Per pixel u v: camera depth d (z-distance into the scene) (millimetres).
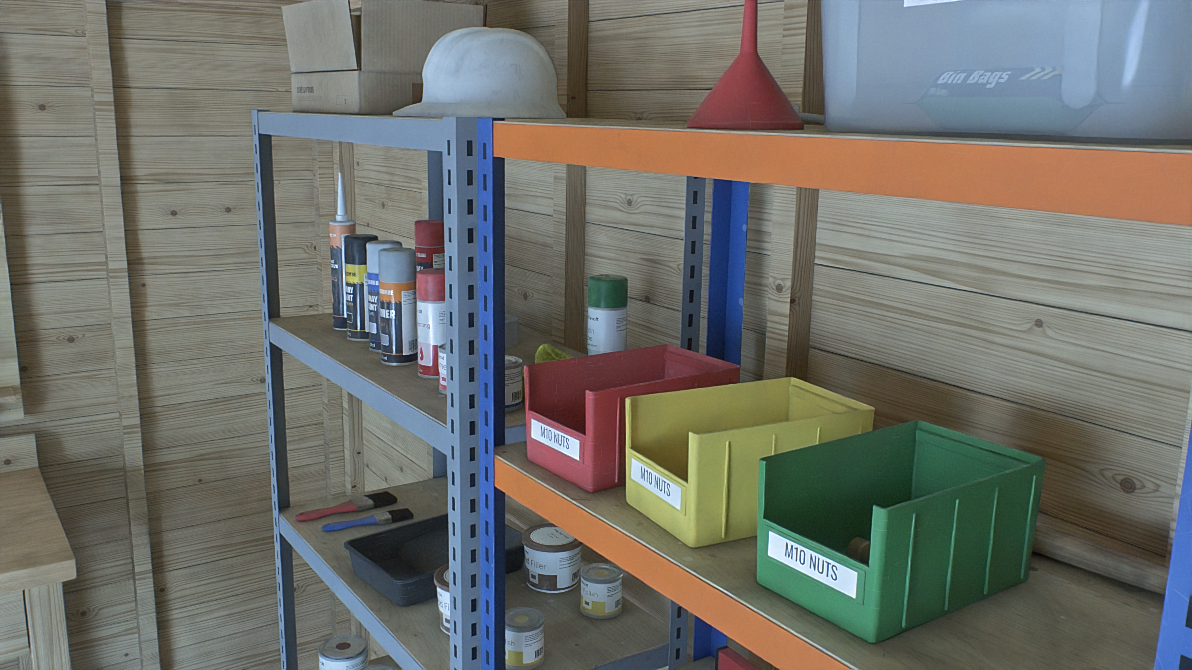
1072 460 1167
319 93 1906
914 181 739
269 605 3117
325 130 1735
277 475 2247
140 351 2774
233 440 2959
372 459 3038
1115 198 617
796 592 944
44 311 2627
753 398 1240
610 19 1822
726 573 1010
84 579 2806
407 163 2603
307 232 2962
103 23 2537
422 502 2308
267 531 3068
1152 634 904
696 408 1206
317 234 2961
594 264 1940
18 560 2095
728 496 1068
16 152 2526
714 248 1524
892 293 1356
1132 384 1100
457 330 1386
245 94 2796
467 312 1388
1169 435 1073
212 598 3015
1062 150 642
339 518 2211
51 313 2637
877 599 868
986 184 690
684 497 1060
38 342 2633
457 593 1479
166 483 2878
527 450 1317
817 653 874
